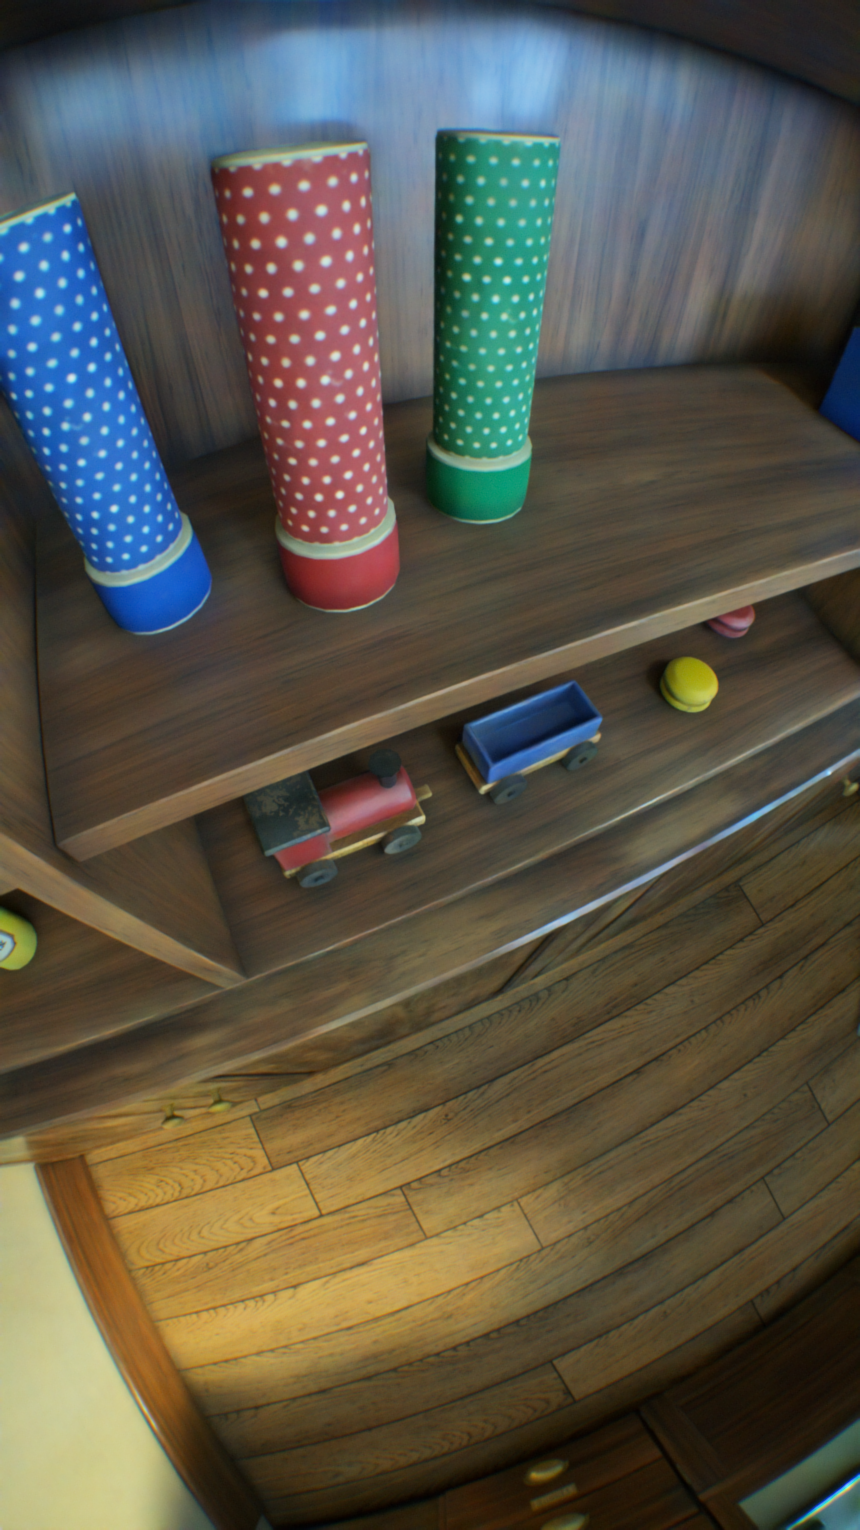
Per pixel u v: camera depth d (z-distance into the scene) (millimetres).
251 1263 990
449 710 256
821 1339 692
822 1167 1069
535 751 480
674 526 297
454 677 245
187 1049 429
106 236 193
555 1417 810
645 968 1326
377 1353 898
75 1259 817
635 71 186
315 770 529
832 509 318
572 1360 885
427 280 286
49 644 256
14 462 268
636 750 542
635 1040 1246
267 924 462
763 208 287
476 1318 944
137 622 249
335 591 250
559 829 505
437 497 288
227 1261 988
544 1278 988
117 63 120
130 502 200
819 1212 1014
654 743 546
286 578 263
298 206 115
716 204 280
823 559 293
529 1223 1052
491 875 485
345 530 225
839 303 385
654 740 548
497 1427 802
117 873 267
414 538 286
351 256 135
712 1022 1259
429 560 278
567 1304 955
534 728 514
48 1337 619
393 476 312
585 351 371
